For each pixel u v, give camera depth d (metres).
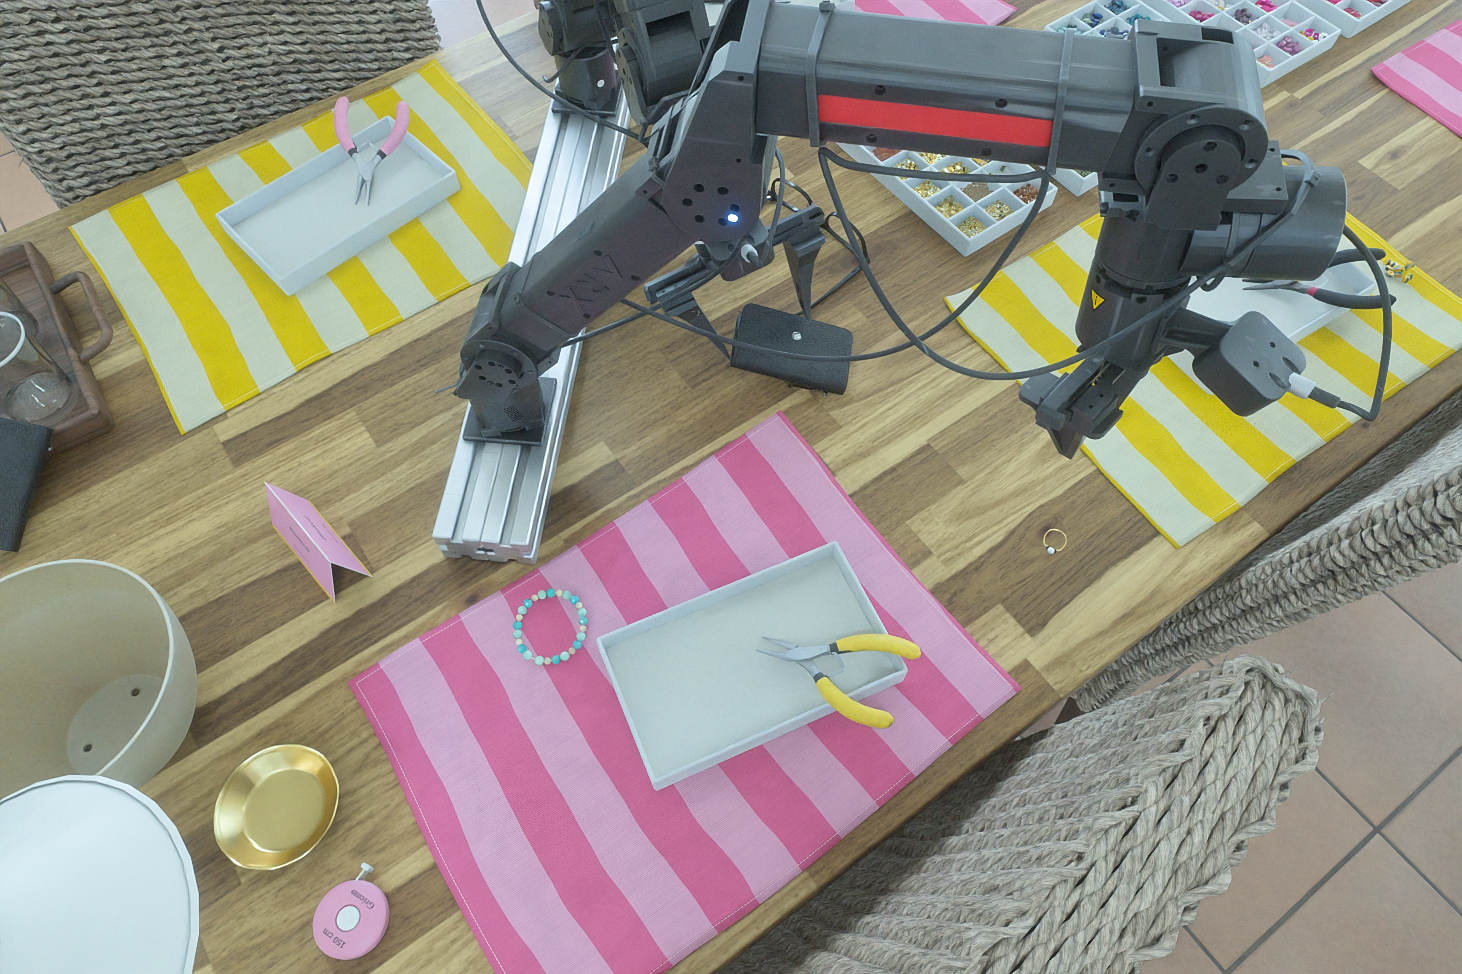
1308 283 0.969
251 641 0.795
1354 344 0.936
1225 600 0.861
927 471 0.871
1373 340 0.937
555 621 0.801
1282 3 1.172
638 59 0.749
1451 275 0.980
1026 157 0.506
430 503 0.858
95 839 0.346
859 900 0.774
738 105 0.487
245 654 0.790
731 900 0.694
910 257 0.996
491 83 1.132
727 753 0.728
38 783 0.371
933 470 0.871
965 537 0.838
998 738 0.753
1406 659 1.562
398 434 0.894
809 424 0.896
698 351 0.939
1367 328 0.946
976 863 0.606
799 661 0.763
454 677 0.778
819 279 0.983
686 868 0.705
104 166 1.067
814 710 0.738
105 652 0.764
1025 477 0.867
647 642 0.787
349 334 0.949
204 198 1.040
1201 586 0.815
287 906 0.696
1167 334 0.593
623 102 1.053
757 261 0.720
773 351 0.721
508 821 0.723
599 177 0.996
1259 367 0.560
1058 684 0.773
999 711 0.763
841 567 0.812
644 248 0.612
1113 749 0.578
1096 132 0.486
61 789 0.365
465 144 1.080
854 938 0.653
